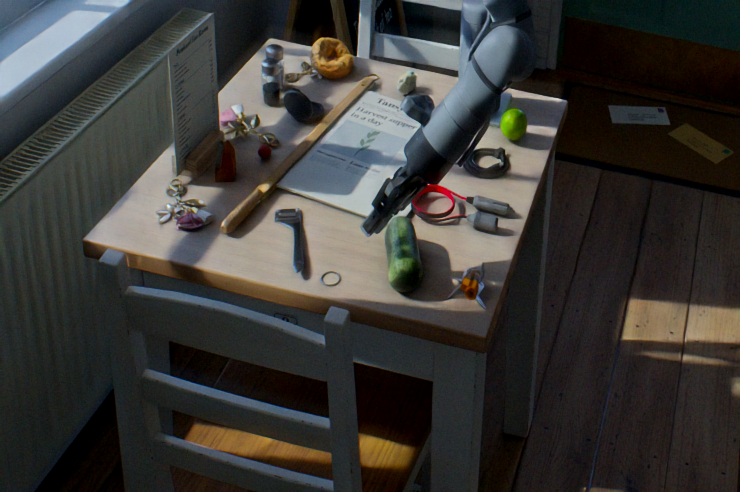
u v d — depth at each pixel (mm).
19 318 1938
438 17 4011
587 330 2822
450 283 1694
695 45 3858
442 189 1878
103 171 2134
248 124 2014
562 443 2487
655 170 3492
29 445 2018
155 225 1734
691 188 3443
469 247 1776
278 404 1857
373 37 2460
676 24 3846
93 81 2253
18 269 1907
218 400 1494
